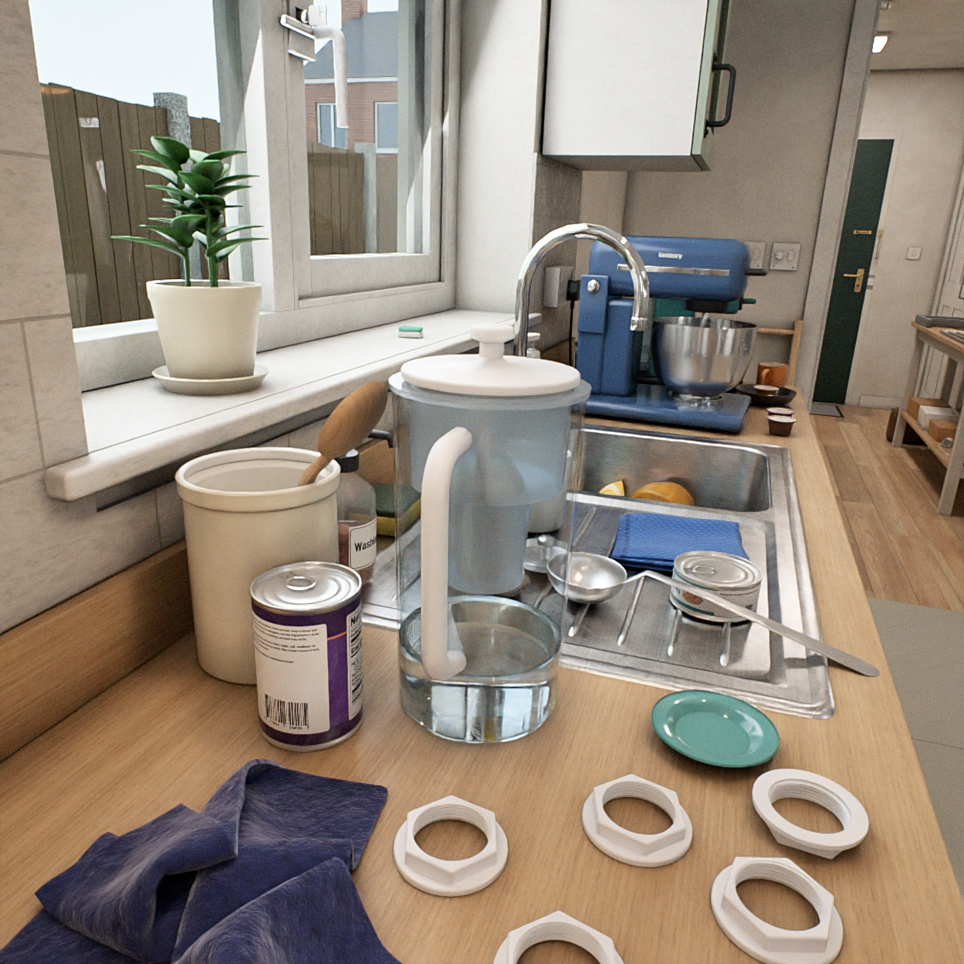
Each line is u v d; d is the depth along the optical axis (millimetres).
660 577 721
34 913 397
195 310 731
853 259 5907
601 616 738
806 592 786
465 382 460
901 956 391
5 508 498
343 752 527
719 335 1408
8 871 422
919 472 4451
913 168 5613
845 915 414
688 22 1427
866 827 457
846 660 656
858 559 3187
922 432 4372
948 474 3696
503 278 1633
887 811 491
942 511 3748
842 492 4043
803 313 2597
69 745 524
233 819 414
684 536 916
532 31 1475
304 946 360
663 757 534
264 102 960
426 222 1531
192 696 583
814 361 2617
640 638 700
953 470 3679
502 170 1569
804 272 2560
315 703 516
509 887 424
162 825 431
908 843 465
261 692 527
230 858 387
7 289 478
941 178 5576
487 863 429
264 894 363
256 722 556
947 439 4049
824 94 2397
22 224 482
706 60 1437
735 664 663
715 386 1458
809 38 2368
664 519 942
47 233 500
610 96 1506
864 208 5786
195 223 738
